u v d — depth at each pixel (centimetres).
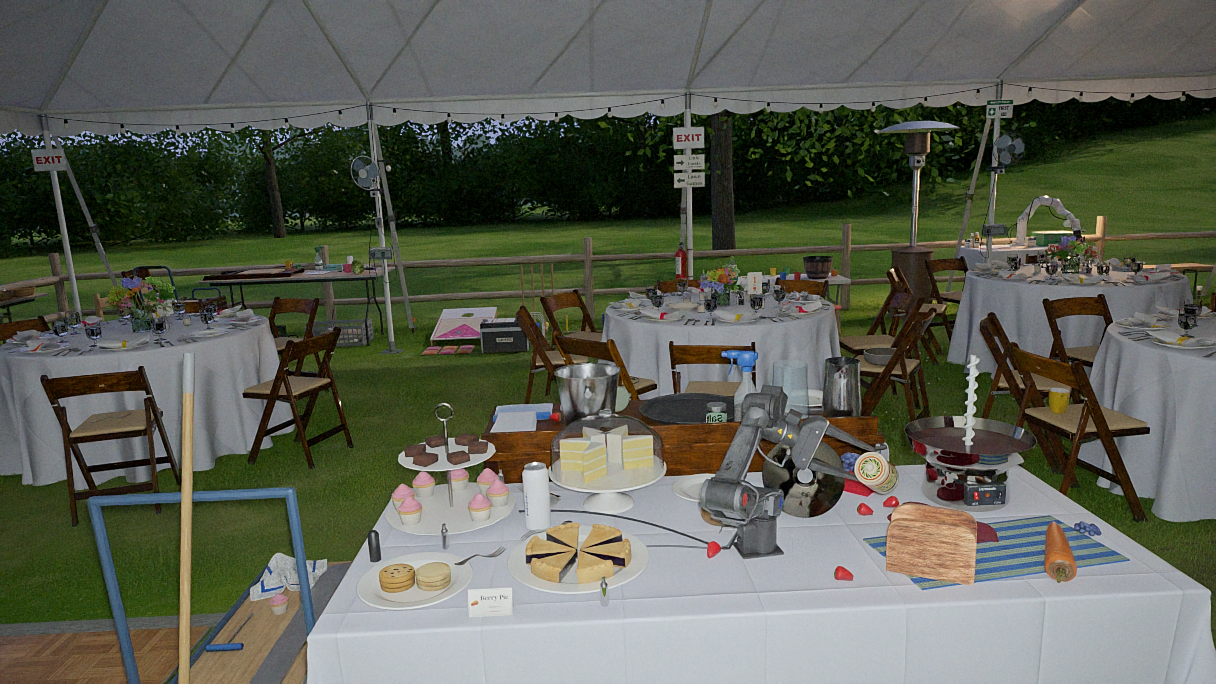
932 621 161.0
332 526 387.7
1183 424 355.5
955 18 654.2
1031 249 843.3
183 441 192.3
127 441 452.8
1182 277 589.1
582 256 922.8
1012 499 209.0
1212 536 346.9
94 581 342.4
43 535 391.3
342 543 370.6
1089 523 193.5
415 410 584.6
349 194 3136.8
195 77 695.6
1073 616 161.9
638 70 720.4
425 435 526.9
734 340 465.6
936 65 737.0
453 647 158.4
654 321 487.6
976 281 630.1
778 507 180.4
